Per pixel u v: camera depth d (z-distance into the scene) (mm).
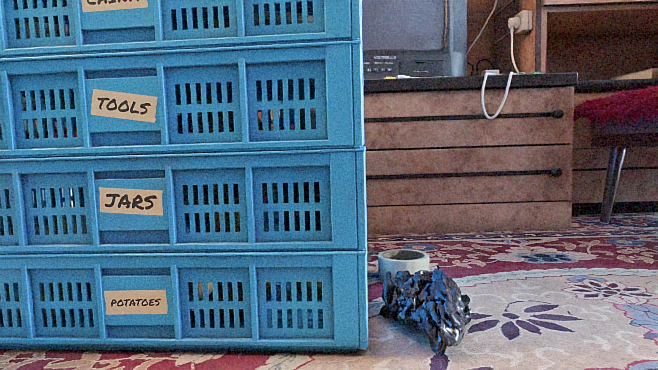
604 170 1505
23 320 615
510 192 1318
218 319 591
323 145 549
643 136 1179
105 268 593
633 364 535
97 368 566
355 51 535
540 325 654
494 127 1300
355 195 553
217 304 589
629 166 1503
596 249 1080
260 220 574
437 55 1409
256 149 559
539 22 1481
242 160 562
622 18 1585
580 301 744
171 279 584
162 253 581
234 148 559
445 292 609
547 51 1858
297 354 587
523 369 531
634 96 1193
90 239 596
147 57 558
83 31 568
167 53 555
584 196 1515
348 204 555
